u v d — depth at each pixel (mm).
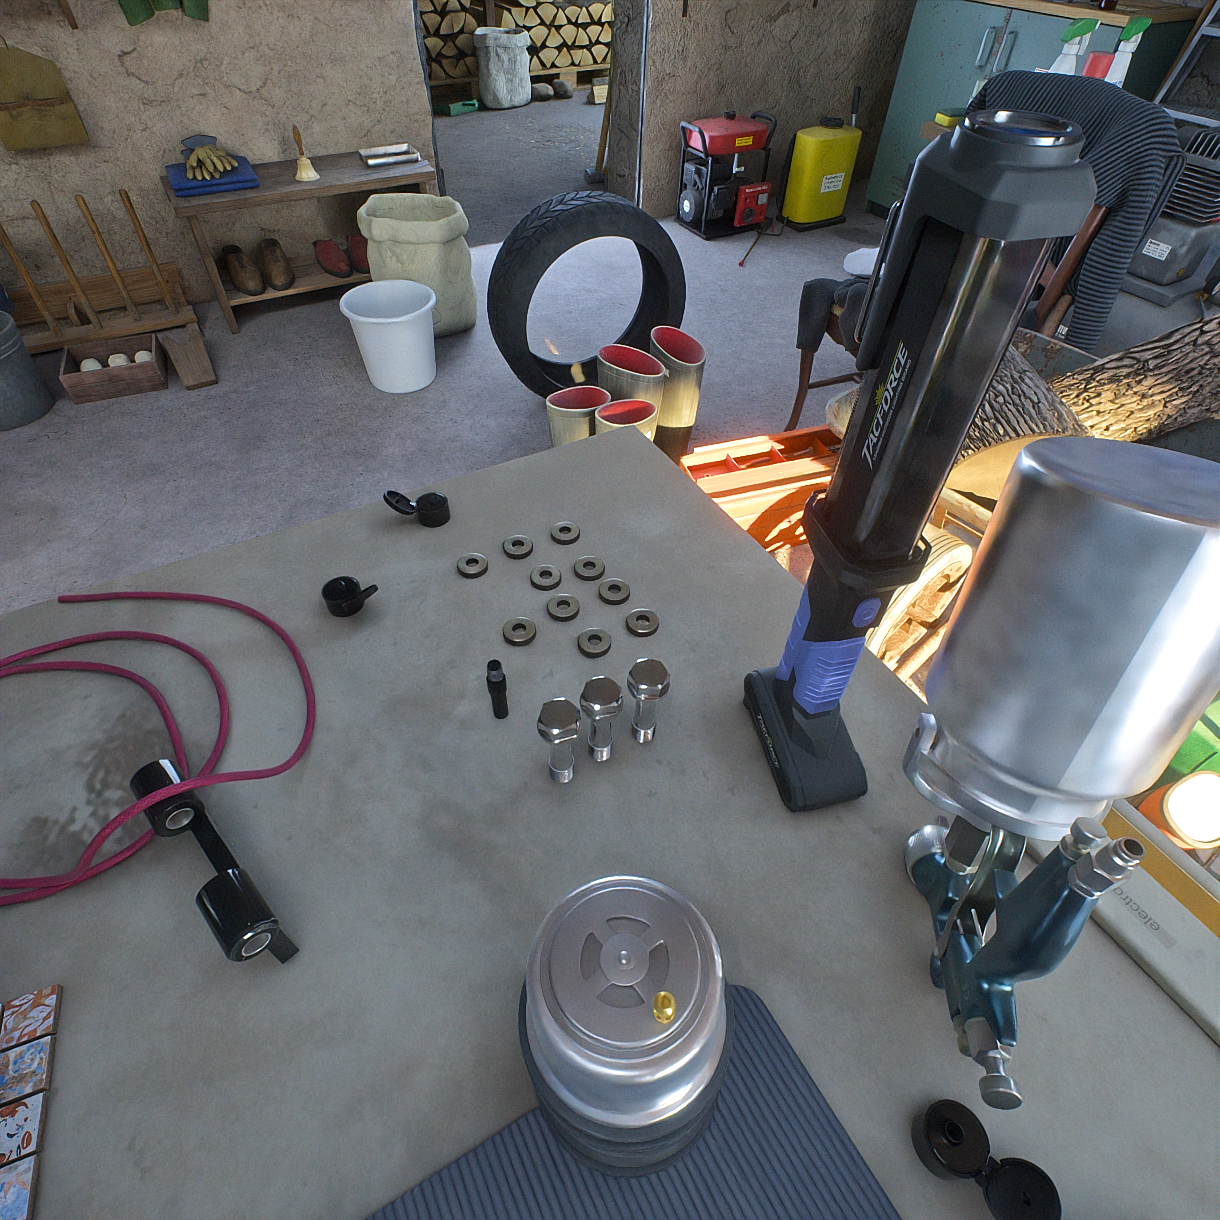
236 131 2533
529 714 485
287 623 538
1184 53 2489
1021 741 280
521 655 520
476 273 3066
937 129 2095
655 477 670
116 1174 315
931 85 3106
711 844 424
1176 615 237
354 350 2585
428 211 2565
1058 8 2595
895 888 407
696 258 3217
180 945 380
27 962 373
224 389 2387
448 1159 320
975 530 1949
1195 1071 348
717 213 3383
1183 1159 325
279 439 2194
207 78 2406
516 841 423
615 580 566
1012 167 214
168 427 2228
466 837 424
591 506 639
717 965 267
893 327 275
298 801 438
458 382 2442
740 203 3301
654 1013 247
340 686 499
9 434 2188
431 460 2131
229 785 445
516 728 477
